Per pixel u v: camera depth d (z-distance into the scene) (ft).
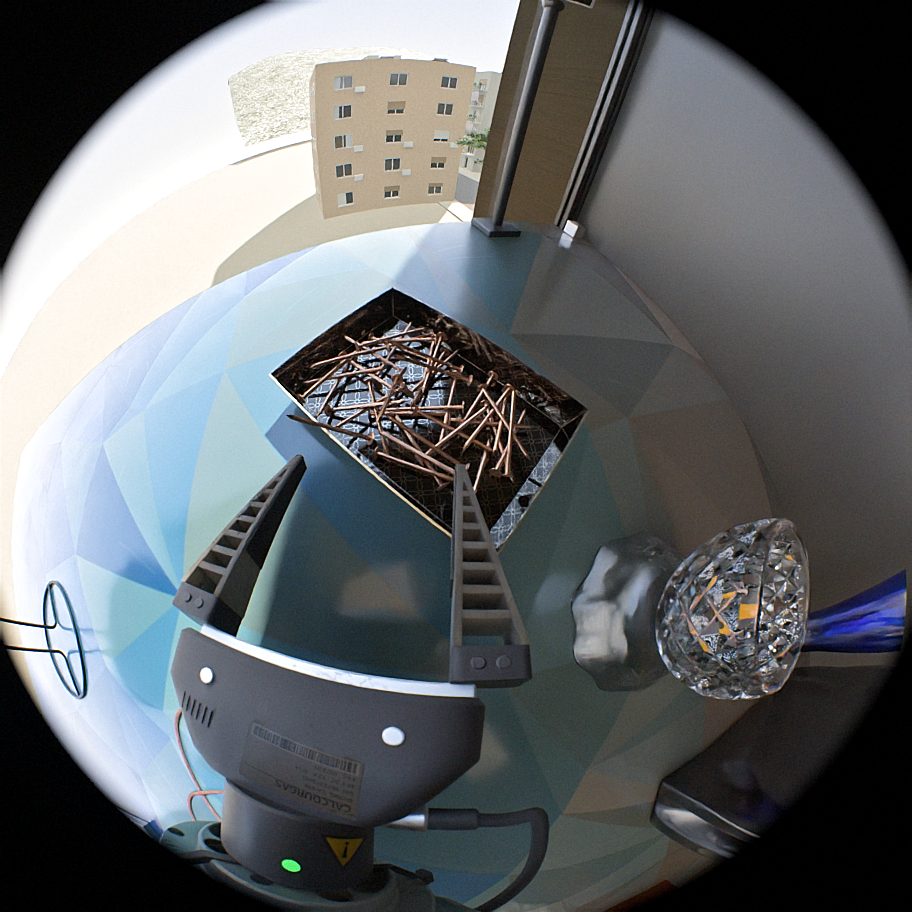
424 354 0.718
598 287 1.147
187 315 0.815
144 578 0.433
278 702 0.170
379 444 0.670
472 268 1.048
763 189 0.320
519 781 0.376
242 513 0.386
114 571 0.401
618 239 1.201
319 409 0.643
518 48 0.681
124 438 0.568
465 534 0.416
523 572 0.609
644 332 1.056
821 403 0.513
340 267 0.976
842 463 0.437
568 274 1.148
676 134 0.472
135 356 0.704
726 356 0.949
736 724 0.372
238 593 0.306
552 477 0.711
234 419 0.663
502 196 1.053
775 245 0.441
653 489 0.736
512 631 0.294
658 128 0.518
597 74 0.570
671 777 0.311
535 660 0.527
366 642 0.507
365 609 0.537
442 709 0.194
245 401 0.689
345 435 0.668
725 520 0.729
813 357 0.495
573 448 0.753
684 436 0.842
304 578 0.542
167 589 0.445
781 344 0.638
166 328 0.778
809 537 0.633
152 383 0.667
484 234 1.217
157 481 0.550
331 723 0.167
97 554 0.393
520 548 0.630
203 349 0.748
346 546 0.585
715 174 0.477
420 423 0.704
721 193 0.522
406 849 0.226
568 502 0.689
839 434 0.440
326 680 0.204
